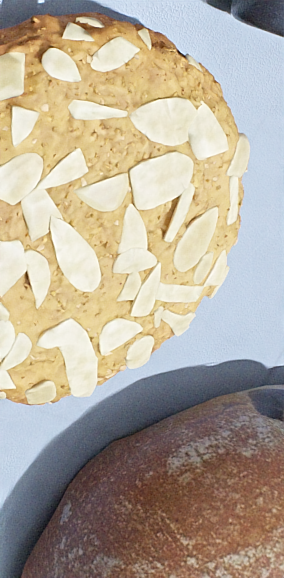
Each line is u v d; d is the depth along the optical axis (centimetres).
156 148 15.6
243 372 21.0
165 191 16.0
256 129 18.5
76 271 15.8
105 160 15.3
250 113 18.3
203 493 17.8
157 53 15.3
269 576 17.1
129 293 16.6
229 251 17.7
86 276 16.0
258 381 21.3
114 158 15.3
